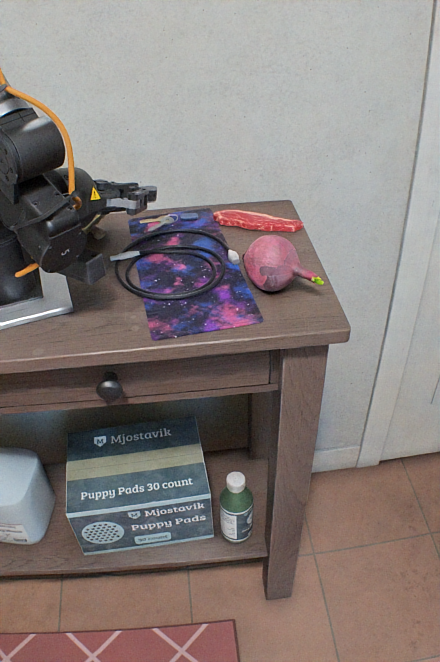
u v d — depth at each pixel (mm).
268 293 715
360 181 937
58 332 665
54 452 1302
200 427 1295
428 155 897
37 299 705
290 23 755
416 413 1344
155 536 1051
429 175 922
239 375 733
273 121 854
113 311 695
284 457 829
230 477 986
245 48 775
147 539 1053
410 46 789
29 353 636
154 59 772
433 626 1089
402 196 963
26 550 1065
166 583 1210
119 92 798
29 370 640
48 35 728
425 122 858
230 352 655
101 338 654
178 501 986
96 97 798
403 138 891
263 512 1133
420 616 1111
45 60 751
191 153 875
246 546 1071
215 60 782
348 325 659
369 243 1021
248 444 1267
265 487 1183
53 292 717
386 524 1308
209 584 1206
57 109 802
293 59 792
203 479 1015
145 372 712
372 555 1243
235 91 817
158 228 859
